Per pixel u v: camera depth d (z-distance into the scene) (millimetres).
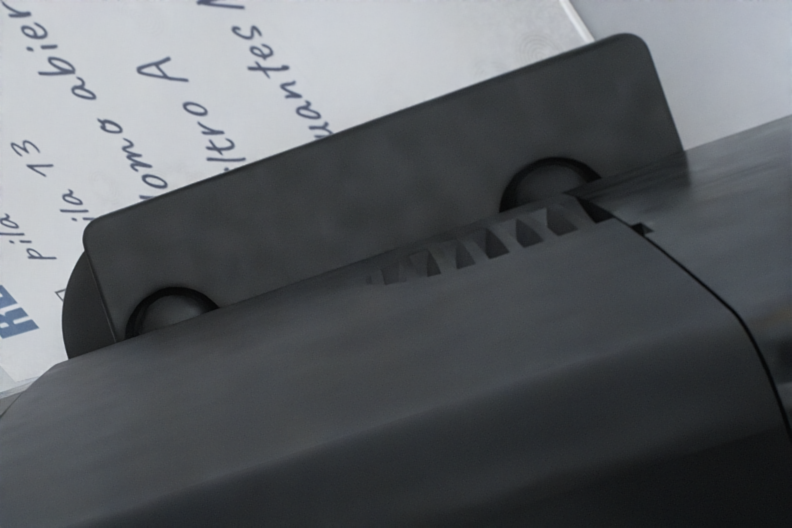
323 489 78
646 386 76
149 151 375
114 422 99
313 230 138
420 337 92
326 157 138
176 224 140
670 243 92
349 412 84
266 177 138
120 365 118
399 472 78
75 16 356
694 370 76
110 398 106
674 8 287
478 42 309
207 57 345
